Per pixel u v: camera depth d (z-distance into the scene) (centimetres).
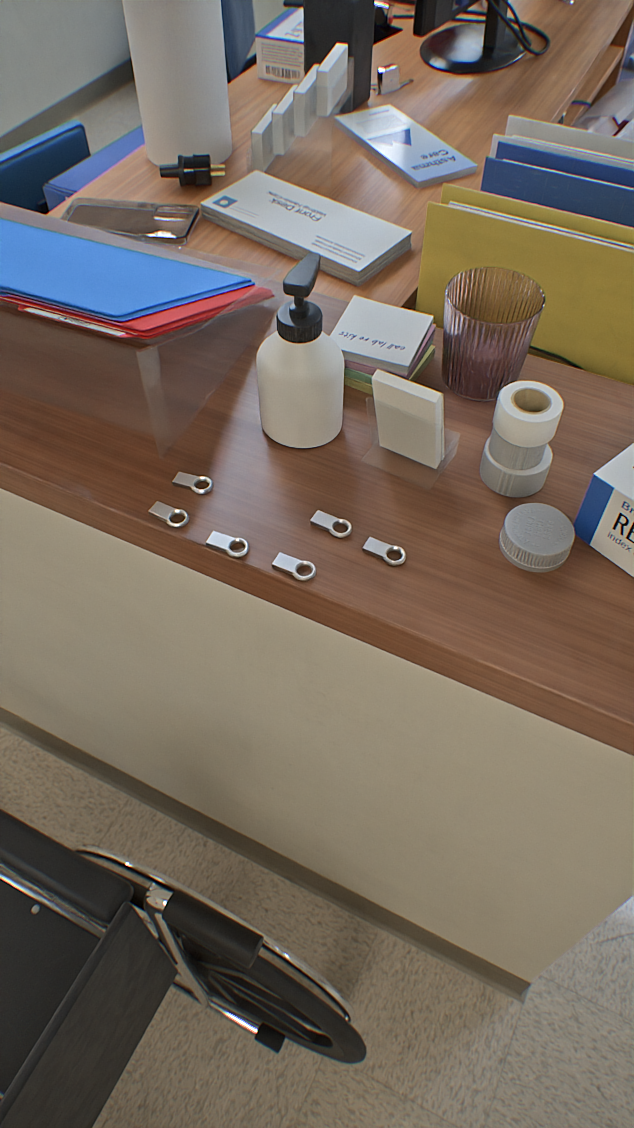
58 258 70.4
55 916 112.5
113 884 93.6
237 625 93.5
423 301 86.0
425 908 139.7
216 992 146.9
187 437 65.0
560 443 64.4
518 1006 149.7
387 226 91.7
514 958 137.0
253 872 165.4
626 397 67.9
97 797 175.5
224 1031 147.3
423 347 68.1
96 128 383.3
